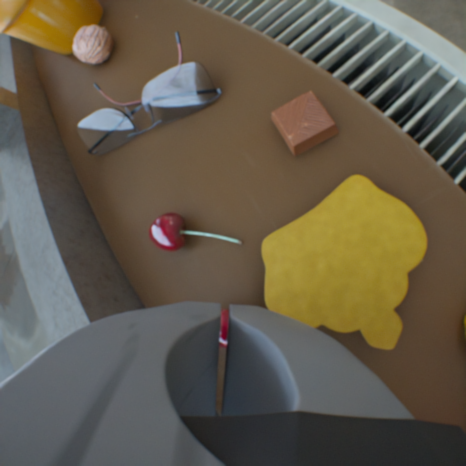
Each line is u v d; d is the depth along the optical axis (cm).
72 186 19.9
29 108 21.6
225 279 14.8
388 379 10.9
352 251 11.3
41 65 29.2
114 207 18.7
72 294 13.3
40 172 17.3
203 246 15.5
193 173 16.1
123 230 18.2
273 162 14.1
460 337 9.6
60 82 25.2
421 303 10.7
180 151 16.6
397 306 11.1
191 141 16.3
